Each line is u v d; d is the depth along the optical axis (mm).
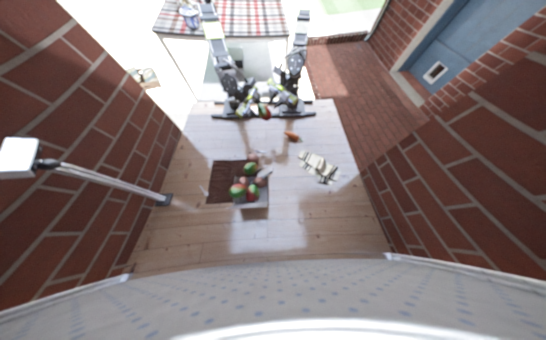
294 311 176
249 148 903
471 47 2273
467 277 408
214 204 731
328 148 909
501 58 1833
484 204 442
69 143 525
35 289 476
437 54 2568
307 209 723
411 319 171
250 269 465
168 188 772
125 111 694
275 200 743
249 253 631
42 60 513
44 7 549
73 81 559
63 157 511
